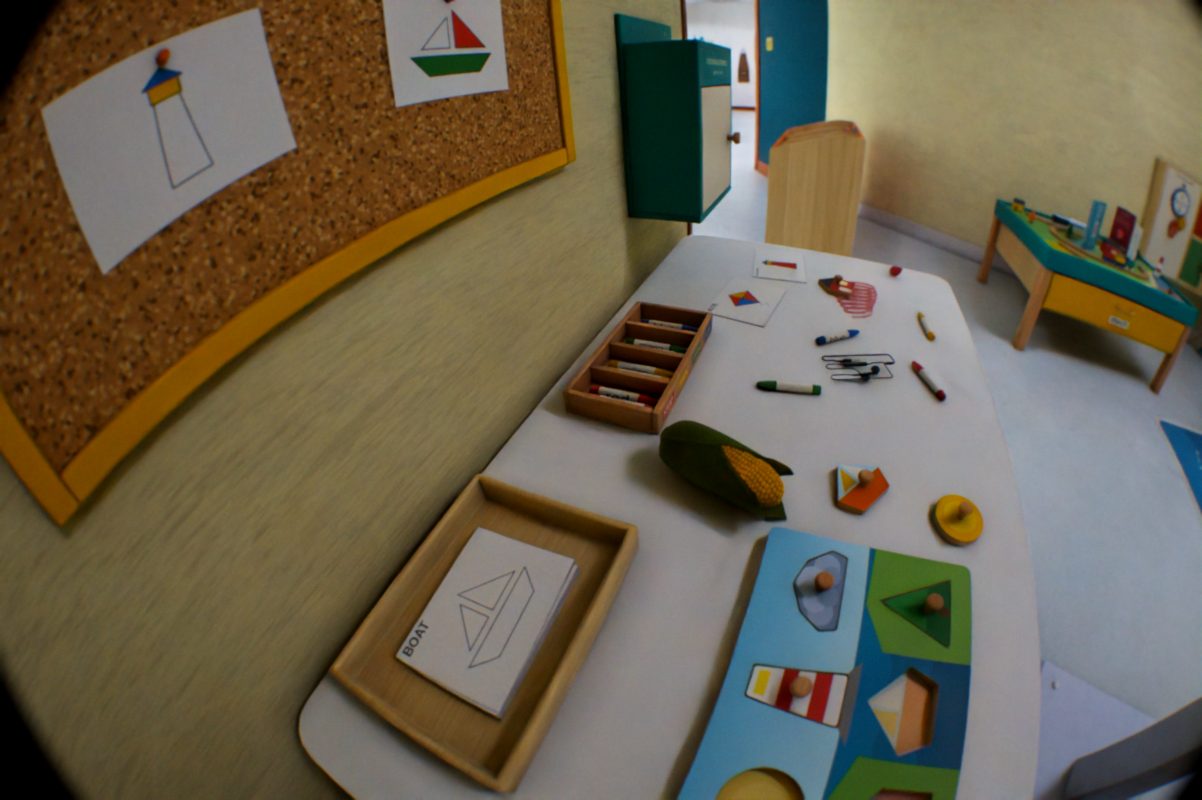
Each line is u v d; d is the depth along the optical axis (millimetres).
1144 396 1140
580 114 544
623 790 241
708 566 390
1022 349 1459
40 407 94
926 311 717
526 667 312
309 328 281
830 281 795
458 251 413
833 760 229
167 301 167
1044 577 742
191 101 141
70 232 97
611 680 312
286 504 281
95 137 93
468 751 259
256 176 202
